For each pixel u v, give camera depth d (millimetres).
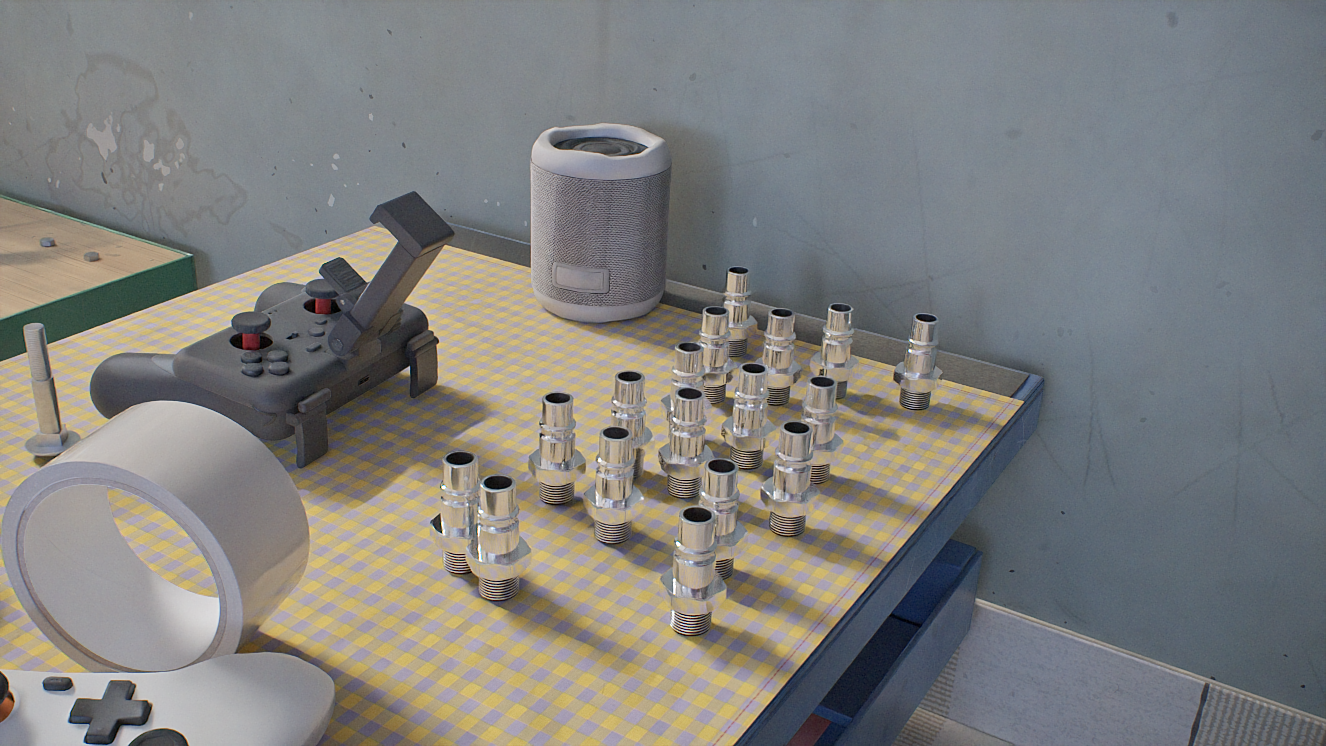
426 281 853
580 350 764
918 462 657
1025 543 839
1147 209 727
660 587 517
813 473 629
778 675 498
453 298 828
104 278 1092
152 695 406
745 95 835
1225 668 796
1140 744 838
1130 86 710
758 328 808
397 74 983
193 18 1078
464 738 458
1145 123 712
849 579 559
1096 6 705
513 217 971
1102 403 780
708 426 683
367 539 571
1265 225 698
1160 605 804
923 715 914
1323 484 728
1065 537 822
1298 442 727
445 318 798
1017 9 727
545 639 512
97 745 390
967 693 895
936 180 787
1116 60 709
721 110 848
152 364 633
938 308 815
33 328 599
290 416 609
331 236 1080
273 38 1038
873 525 600
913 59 769
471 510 537
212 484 446
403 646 504
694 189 879
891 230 813
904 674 721
